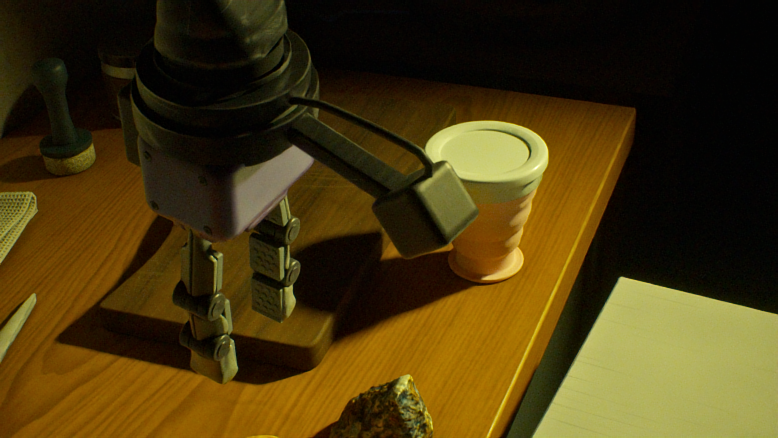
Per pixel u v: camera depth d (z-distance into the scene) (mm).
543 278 745
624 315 667
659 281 2190
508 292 733
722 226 2351
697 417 583
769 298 2114
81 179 909
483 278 743
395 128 909
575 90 2691
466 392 647
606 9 1391
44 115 1026
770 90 2928
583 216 811
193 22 327
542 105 978
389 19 1499
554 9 1388
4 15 967
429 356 679
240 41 336
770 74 3018
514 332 695
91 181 905
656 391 604
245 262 746
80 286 769
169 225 835
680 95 2131
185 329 429
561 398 605
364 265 739
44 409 653
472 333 697
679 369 619
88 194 886
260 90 351
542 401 925
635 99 1394
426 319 713
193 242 394
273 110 351
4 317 740
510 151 714
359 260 740
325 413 638
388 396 574
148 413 646
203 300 407
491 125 744
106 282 772
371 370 671
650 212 2420
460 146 725
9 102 995
